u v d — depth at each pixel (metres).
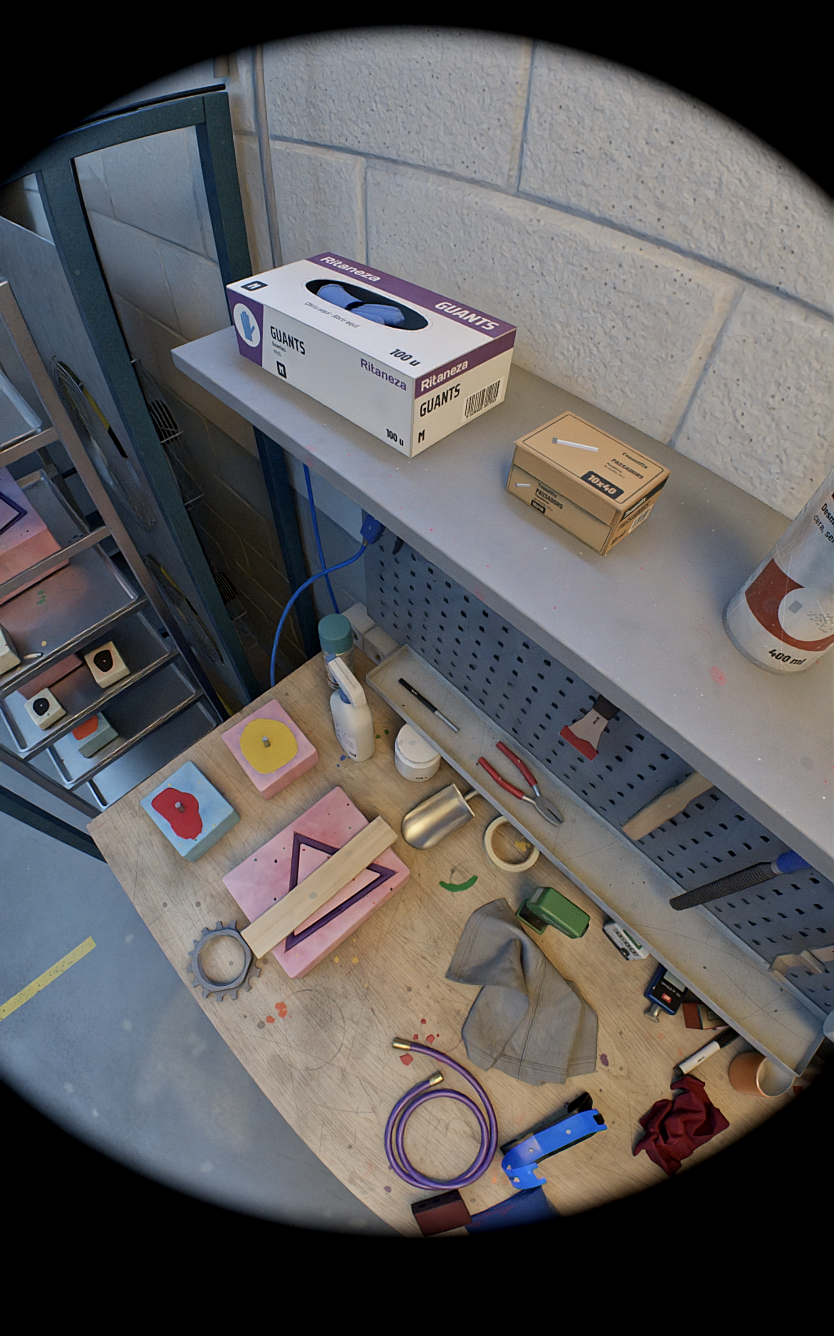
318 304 0.423
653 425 0.441
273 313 0.423
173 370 1.188
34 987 1.487
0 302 0.559
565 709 0.755
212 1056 1.428
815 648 0.284
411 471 0.405
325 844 0.882
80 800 1.272
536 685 0.776
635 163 0.323
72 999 1.482
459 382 0.399
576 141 0.341
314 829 0.895
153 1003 1.500
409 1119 0.721
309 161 0.530
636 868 0.826
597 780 0.801
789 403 0.349
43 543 1.062
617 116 0.308
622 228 0.363
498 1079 0.756
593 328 0.428
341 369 0.407
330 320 0.406
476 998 0.825
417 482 0.398
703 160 0.291
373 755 1.065
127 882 0.906
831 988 0.632
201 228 0.765
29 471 1.847
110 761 1.299
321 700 1.132
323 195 0.549
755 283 0.321
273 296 0.432
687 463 0.425
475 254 0.465
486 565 0.351
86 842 1.273
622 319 0.405
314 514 0.943
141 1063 1.398
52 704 1.133
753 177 0.275
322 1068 0.759
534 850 0.946
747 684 0.304
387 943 0.871
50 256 0.652
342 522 0.993
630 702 0.303
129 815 0.976
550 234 0.403
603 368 0.444
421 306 0.425
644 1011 0.812
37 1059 1.360
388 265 0.548
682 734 0.285
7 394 0.812
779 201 0.274
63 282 0.671
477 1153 0.693
